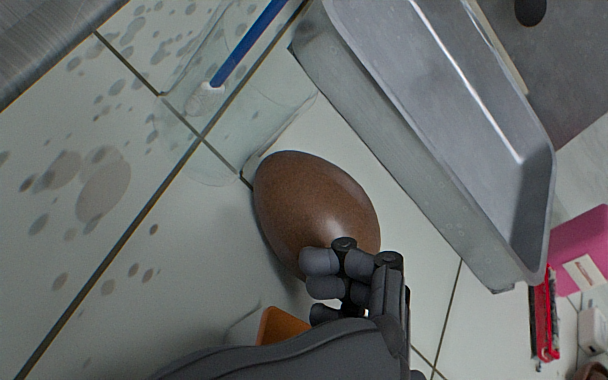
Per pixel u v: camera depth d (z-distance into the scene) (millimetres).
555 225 618
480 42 472
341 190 273
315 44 330
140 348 231
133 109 253
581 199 644
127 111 251
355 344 168
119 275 231
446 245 434
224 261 273
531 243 476
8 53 213
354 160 370
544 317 501
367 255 215
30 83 219
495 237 403
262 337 231
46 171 217
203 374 140
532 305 517
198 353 145
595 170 611
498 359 456
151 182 252
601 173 613
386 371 179
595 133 579
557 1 478
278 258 300
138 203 245
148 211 248
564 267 538
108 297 225
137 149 250
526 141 533
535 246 470
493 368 447
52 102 225
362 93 347
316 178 268
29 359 198
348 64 333
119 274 231
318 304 236
